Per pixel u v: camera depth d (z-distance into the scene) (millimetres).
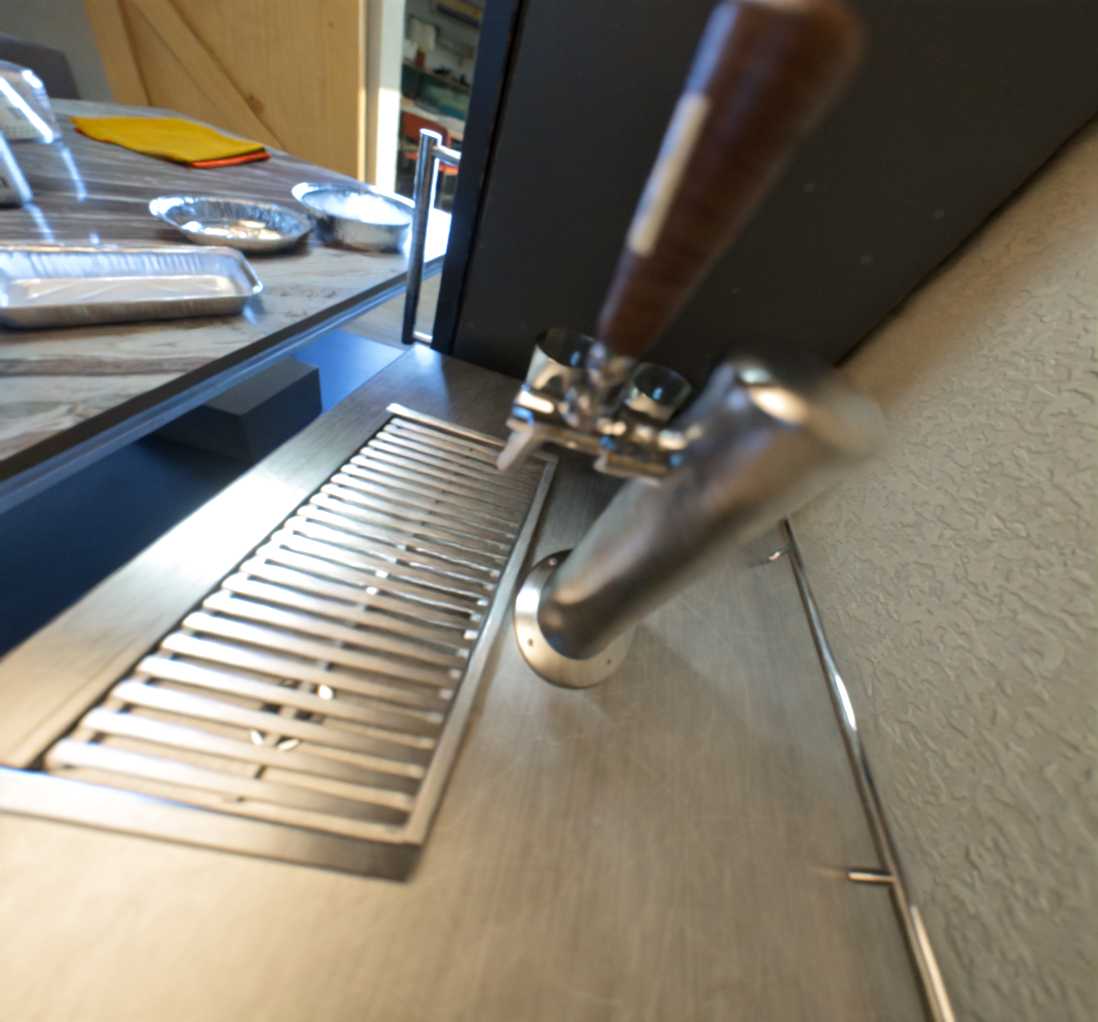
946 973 244
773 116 96
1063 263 360
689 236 118
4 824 175
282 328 504
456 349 616
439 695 255
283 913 181
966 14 329
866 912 249
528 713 270
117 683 209
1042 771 243
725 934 222
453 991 180
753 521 168
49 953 157
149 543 712
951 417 396
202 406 786
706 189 109
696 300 517
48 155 636
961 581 327
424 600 300
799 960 223
